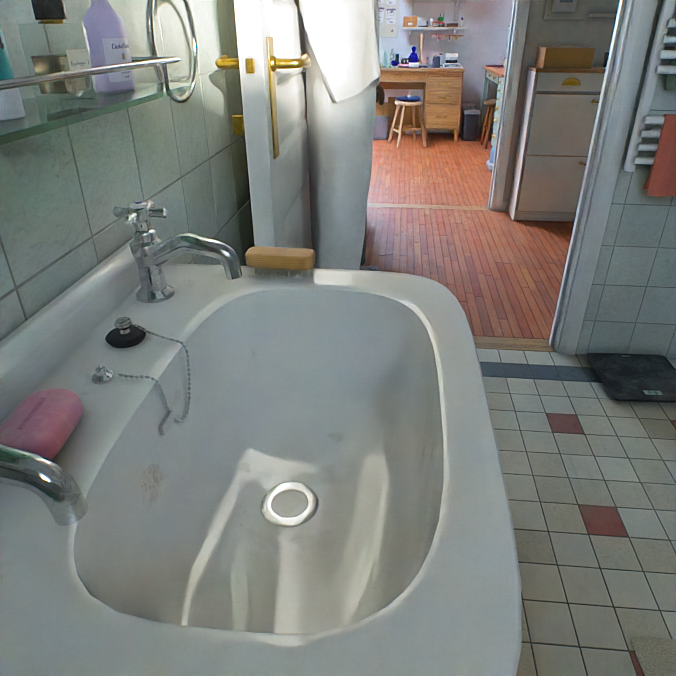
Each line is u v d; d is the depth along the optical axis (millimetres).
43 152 555
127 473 473
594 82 3101
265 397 740
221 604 483
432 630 307
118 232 717
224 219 1157
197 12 946
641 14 1538
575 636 1127
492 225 3484
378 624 311
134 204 634
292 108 1175
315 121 1296
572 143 3276
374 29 1126
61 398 452
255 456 654
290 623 466
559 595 1211
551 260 2959
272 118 933
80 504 338
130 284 701
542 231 3380
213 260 1100
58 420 431
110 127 683
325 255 1405
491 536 364
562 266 2884
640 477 1529
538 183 3414
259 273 745
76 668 288
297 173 1253
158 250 655
